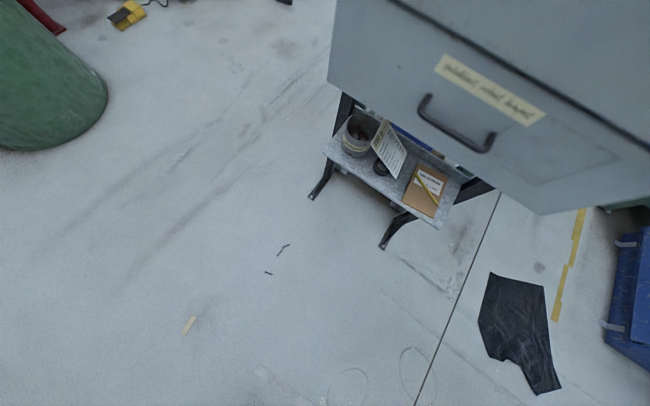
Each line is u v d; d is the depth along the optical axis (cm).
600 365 98.4
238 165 107.4
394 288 98.3
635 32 14.5
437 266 103.5
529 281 106.4
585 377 96.1
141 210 96.1
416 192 58.0
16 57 75.9
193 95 116.4
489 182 32.3
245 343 85.7
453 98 25.5
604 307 106.8
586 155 22.3
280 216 102.2
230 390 80.8
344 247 101.3
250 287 91.8
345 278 97.2
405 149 62.6
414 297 98.1
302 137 116.2
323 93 126.4
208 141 109.4
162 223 95.5
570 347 99.3
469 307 99.5
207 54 125.4
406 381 88.0
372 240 103.8
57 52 88.5
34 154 98.1
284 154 112.0
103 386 77.1
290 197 105.5
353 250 101.3
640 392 96.8
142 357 80.8
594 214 122.5
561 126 21.5
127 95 112.0
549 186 27.3
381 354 89.9
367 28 24.8
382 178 59.0
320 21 143.8
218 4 138.1
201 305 87.9
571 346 99.4
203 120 112.6
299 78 127.7
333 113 123.0
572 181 25.2
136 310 84.9
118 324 83.0
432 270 102.7
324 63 133.3
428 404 86.5
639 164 20.3
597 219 121.7
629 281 106.6
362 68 29.3
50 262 86.5
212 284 90.6
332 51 29.9
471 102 24.6
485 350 94.8
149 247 92.1
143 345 81.9
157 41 124.2
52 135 95.9
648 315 91.1
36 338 79.0
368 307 94.7
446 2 18.7
